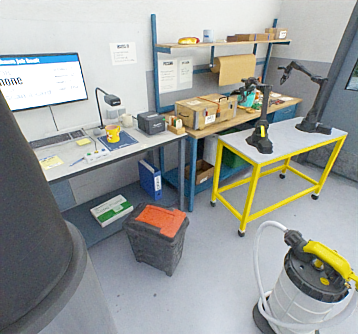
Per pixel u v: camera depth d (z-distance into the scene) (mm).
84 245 90
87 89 1599
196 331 1348
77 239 90
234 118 2040
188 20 1896
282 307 1188
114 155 1367
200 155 2840
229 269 1693
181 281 1610
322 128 1919
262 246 1873
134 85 1816
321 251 1006
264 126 1699
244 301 1496
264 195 2442
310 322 1122
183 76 2096
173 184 2312
